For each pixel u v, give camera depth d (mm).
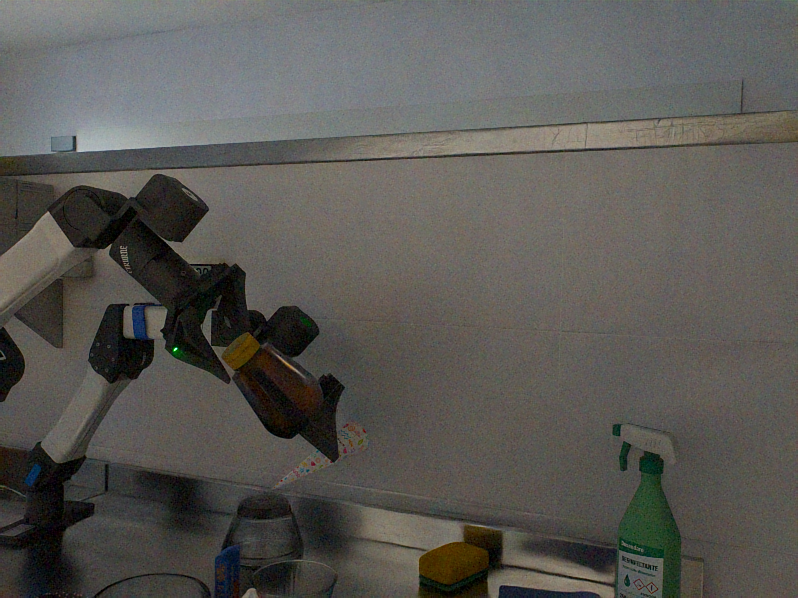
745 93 3382
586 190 1187
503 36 3828
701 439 1127
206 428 1501
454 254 1279
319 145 1373
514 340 1240
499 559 1194
